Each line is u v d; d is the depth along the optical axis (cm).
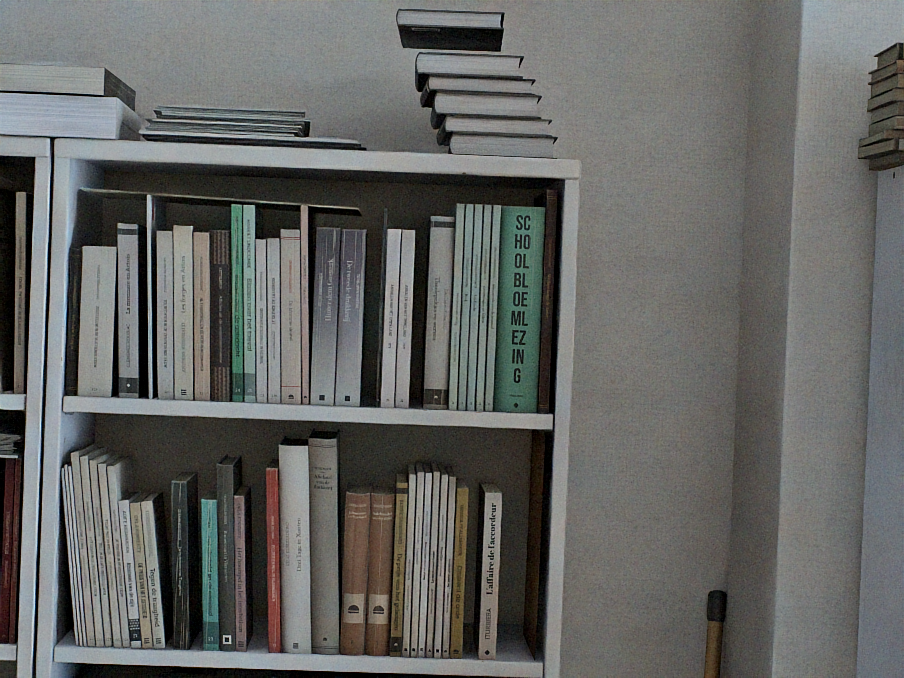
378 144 248.1
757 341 237.5
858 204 220.4
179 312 218.6
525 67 248.7
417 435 246.0
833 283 220.5
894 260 209.5
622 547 250.3
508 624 246.3
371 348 245.6
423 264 245.7
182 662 218.7
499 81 219.9
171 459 244.9
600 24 248.9
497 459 246.5
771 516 225.1
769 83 236.3
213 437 245.0
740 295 249.9
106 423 244.5
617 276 249.6
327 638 220.0
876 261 217.0
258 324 219.0
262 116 217.6
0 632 218.9
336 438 221.1
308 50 247.6
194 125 217.7
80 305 218.2
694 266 250.0
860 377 220.8
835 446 220.8
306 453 219.9
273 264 218.9
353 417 218.9
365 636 220.8
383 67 248.0
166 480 244.9
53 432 217.2
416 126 248.3
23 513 217.3
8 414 244.0
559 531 219.6
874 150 209.9
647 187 249.6
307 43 247.6
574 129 249.1
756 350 237.9
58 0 246.3
